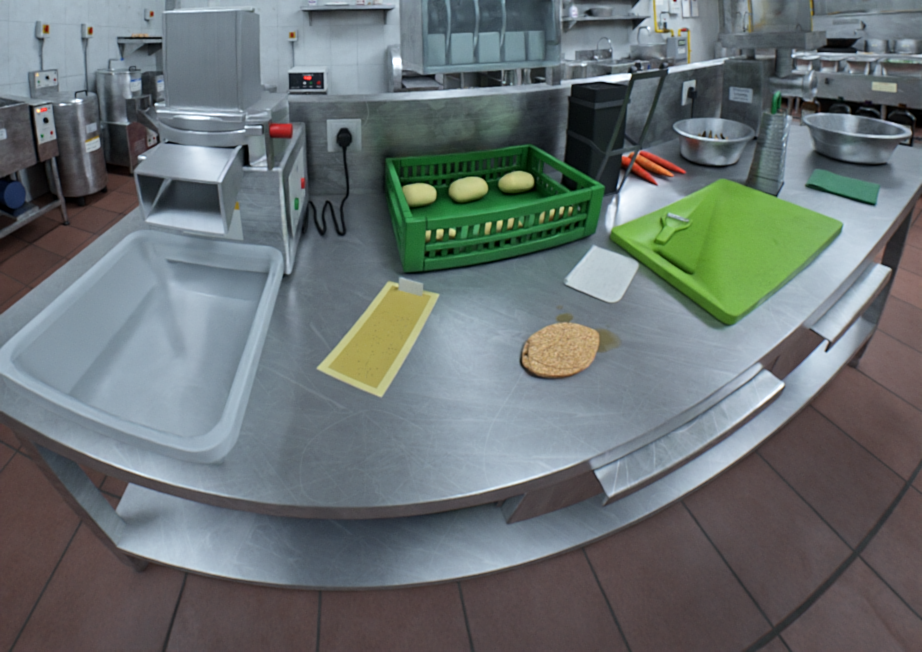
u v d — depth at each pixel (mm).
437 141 804
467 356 270
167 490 96
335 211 706
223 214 366
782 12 2353
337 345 309
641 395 134
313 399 221
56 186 1418
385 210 703
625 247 390
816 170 291
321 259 517
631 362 178
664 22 3555
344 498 105
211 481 108
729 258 235
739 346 122
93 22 2545
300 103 809
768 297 147
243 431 168
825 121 372
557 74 842
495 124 805
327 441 165
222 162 411
